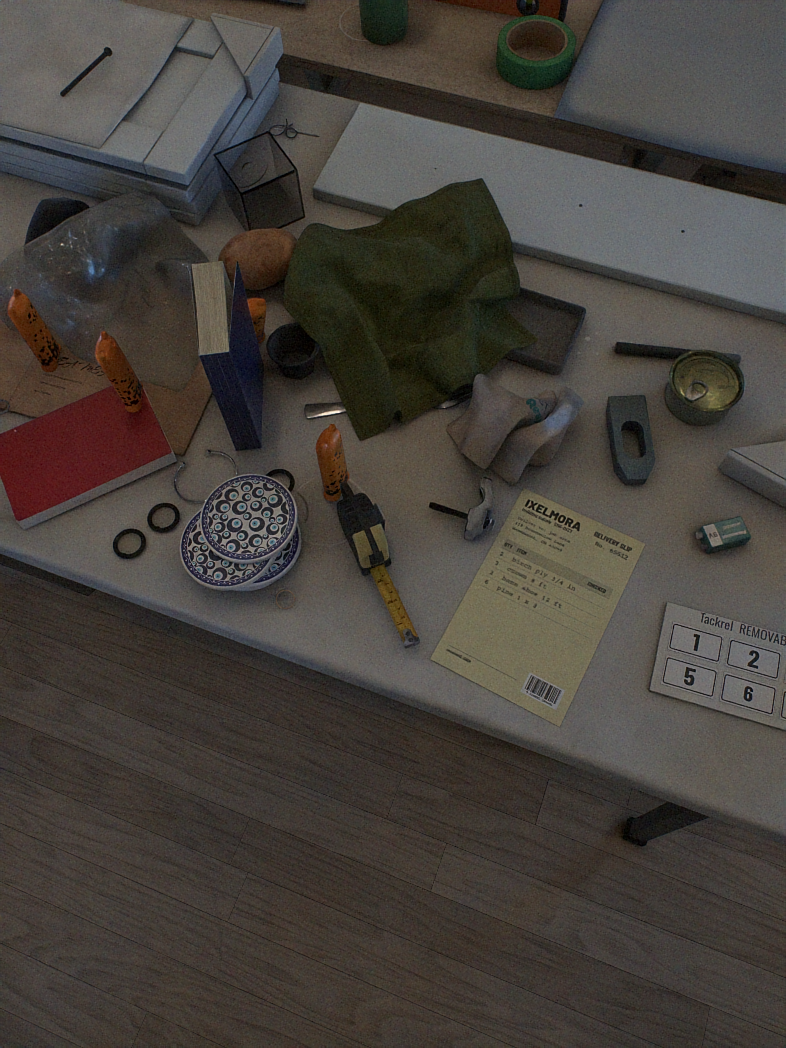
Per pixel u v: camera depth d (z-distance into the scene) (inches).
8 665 65.05
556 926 56.43
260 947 56.43
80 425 37.59
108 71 43.63
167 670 64.52
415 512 36.21
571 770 60.58
